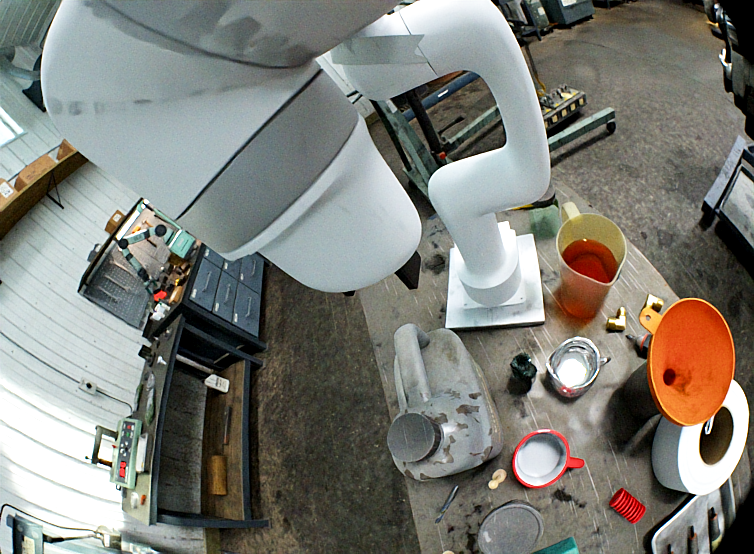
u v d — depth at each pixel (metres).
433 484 0.359
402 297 0.639
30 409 0.831
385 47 0.180
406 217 0.096
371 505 1.058
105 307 1.758
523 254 0.465
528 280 0.434
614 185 0.998
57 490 0.676
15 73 0.885
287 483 1.415
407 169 2.015
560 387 0.288
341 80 3.191
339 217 0.084
